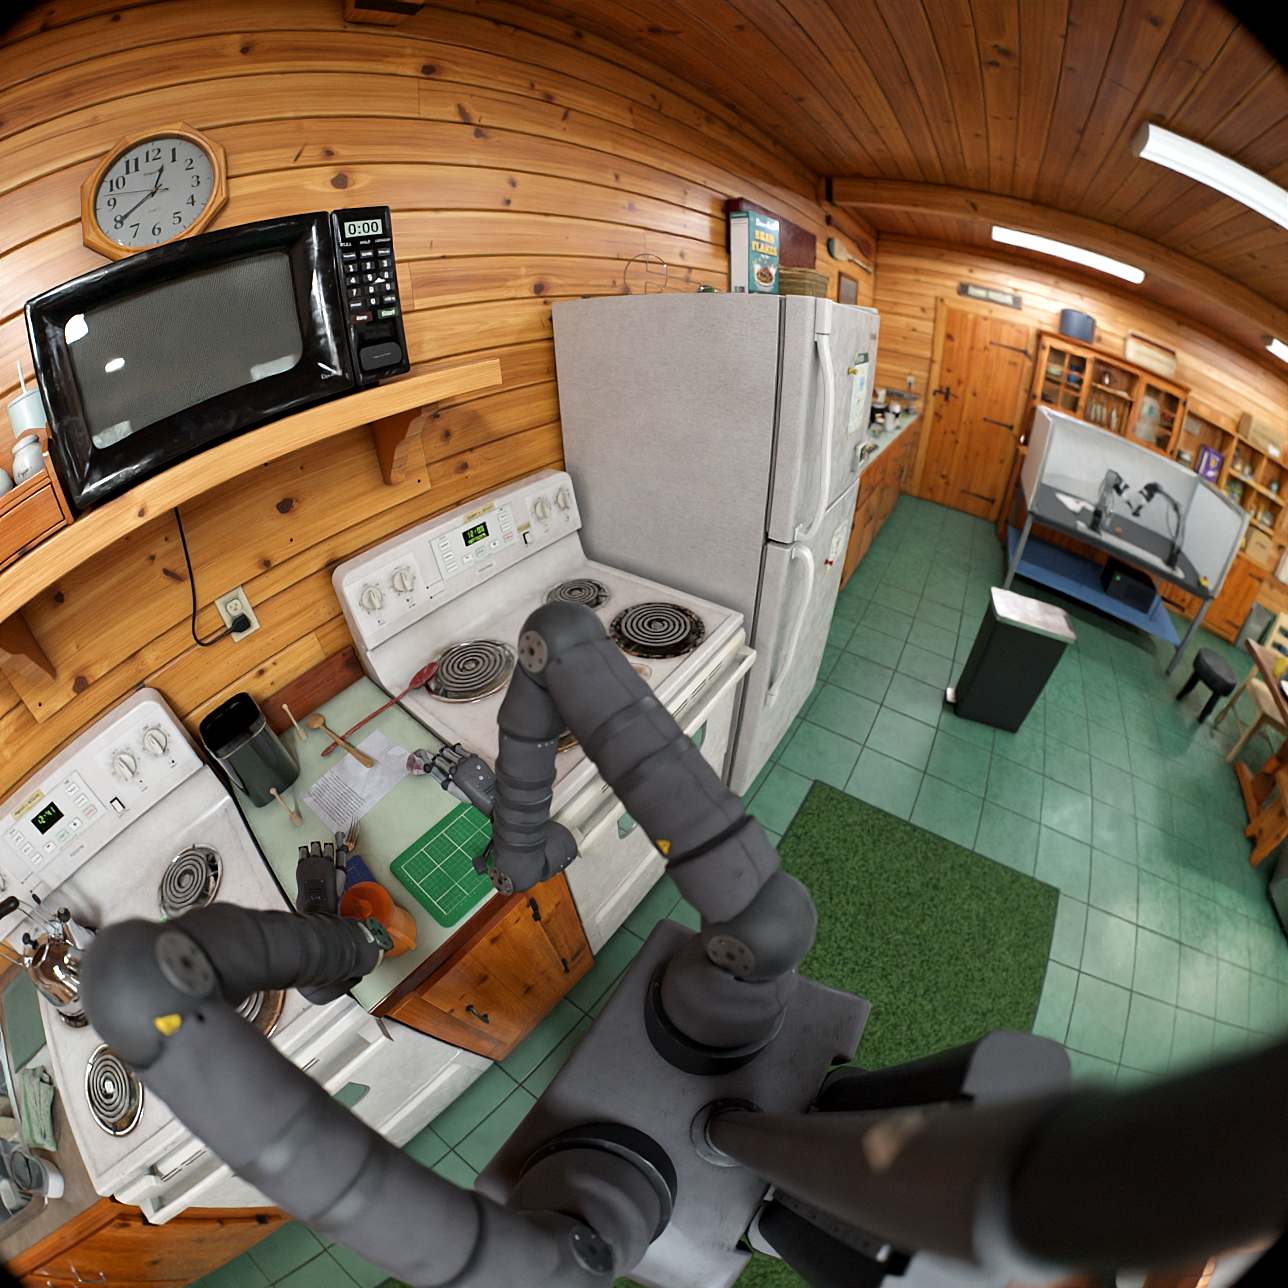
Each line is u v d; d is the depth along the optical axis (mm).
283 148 463
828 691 2343
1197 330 1651
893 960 1286
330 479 913
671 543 1365
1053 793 1689
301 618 990
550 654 482
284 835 787
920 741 2038
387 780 907
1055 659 1693
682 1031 429
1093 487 2799
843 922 1428
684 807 420
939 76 628
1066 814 1588
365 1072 623
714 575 1330
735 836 409
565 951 1147
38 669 442
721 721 1454
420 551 1095
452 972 709
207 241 316
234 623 833
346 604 992
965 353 3409
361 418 635
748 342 917
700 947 456
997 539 3776
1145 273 1435
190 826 751
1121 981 942
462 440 1176
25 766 465
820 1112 354
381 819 833
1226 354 1521
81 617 539
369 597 1007
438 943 650
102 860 578
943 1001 1131
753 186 1640
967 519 4117
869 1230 65
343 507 966
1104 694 2127
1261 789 1129
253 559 830
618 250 1278
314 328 499
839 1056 422
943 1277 74
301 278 446
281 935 298
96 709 609
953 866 1521
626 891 1371
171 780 702
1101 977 992
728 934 387
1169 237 818
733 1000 396
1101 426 2756
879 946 1336
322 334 513
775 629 1299
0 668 402
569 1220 207
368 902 589
